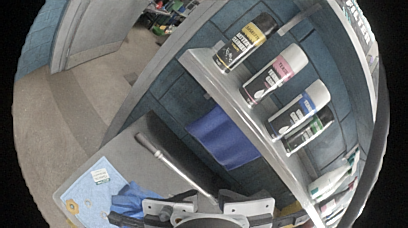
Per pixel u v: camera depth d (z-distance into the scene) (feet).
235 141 1.810
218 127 1.808
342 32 0.737
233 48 1.201
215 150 1.935
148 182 1.620
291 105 1.139
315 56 1.450
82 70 4.752
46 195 1.579
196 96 2.124
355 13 0.532
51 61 3.069
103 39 5.044
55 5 1.711
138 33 9.832
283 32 1.473
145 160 1.782
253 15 1.518
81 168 1.110
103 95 5.075
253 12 1.502
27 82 2.172
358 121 1.304
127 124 2.737
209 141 1.887
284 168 1.189
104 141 3.182
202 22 1.685
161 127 2.326
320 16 0.948
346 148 1.671
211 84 1.105
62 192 0.774
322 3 0.713
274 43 1.578
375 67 0.636
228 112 1.149
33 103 2.354
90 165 1.213
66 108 3.553
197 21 1.695
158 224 0.323
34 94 2.464
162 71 2.126
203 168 2.434
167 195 1.681
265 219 0.312
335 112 1.596
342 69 1.220
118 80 6.084
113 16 4.372
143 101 2.418
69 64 3.984
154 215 0.349
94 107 4.510
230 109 1.136
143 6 5.483
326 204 1.471
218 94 1.119
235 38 1.190
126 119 2.695
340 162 1.779
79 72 4.588
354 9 0.510
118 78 6.145
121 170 1.465
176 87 2.157
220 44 1.755
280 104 1.841
